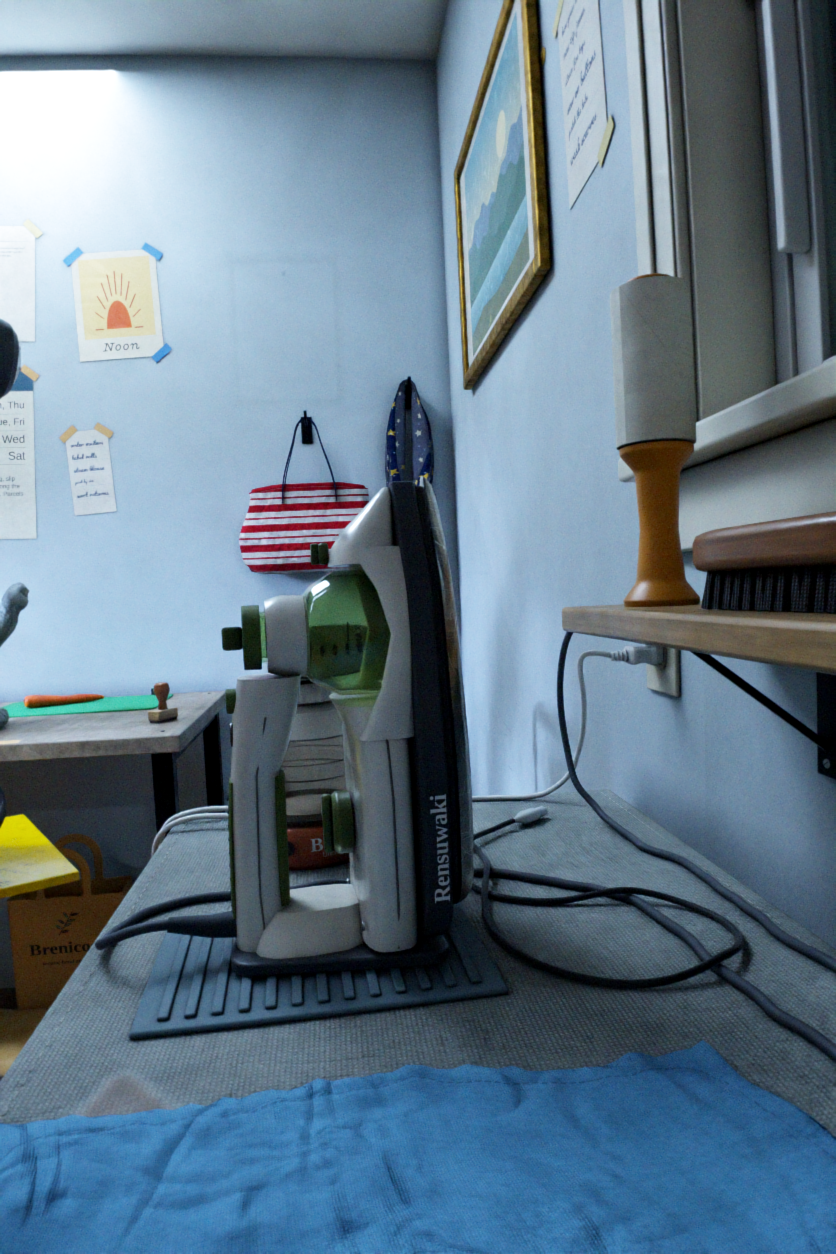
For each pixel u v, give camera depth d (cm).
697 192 64.0
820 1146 28.3
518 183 114.7
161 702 142.9
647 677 78.1
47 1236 25.8
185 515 187.4
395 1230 25.6
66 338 182.5
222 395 187.3
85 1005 42.1
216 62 184.0
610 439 86.4
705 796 67.6
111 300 183.2
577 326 95.3
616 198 80.4
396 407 186.7
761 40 63.7
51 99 179.8
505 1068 34.6
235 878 45.4
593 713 96.9
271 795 45.4
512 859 63.0
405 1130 30.8
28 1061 36.8
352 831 45.9
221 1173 28.7
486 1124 31.0
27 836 108.1
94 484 184.4
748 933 47.5
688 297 49.0
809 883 52.5
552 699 115.2
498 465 143.7
